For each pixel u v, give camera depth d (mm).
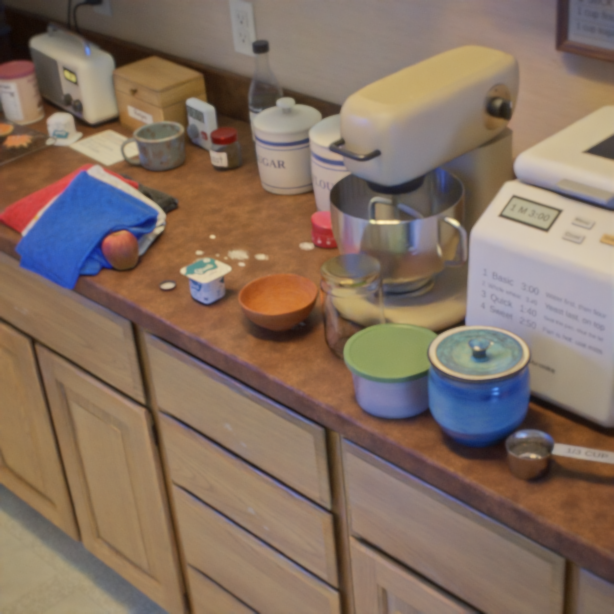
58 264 2045
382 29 2164
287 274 1871
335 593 1907
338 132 2049
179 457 2086
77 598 2667
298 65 2374
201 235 2124
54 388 2353
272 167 2207
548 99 1961
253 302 1859
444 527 1601
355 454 1683
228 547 2100
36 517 2913
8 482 2790
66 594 2680
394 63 2179
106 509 2432
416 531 1654
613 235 1485
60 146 2520
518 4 1921
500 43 1982
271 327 1801
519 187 1590
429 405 1557
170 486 2213
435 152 1714
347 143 1707
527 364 1489
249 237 2103
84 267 2029
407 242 1714
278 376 1730
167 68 2503
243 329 1846
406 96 1678
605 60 1822
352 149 1705
